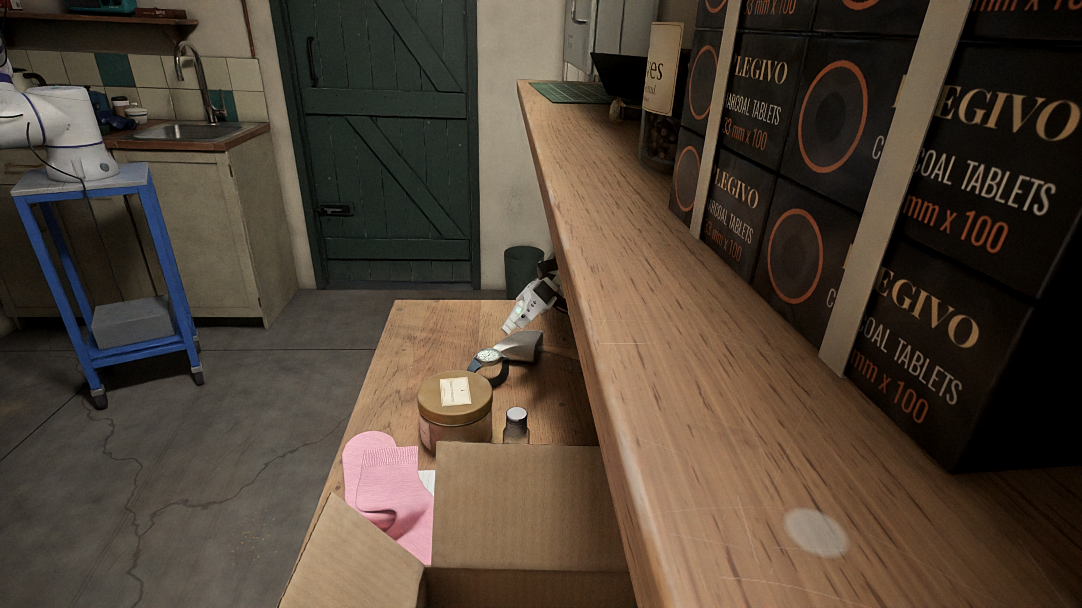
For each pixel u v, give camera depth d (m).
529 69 2.659
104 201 2.326
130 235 2.395
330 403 2.195
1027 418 0.123
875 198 0.148
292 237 2.954
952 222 0.127
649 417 0.144
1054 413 0.124
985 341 0.119
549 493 0.434
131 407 2.123
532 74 2.670
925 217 0.134
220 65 2.543
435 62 2.669
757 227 0.214
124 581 1.483
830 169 0.169
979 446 0.126
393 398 0.855
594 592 0.443
